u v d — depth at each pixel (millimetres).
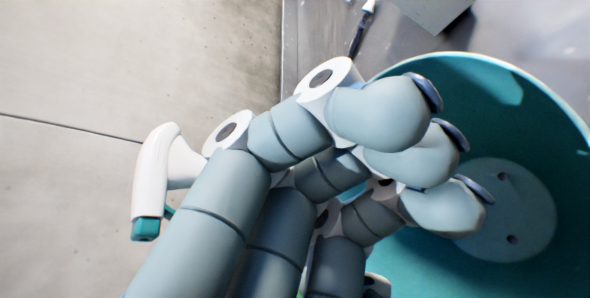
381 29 440
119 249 341
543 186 250
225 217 102
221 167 112
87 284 319
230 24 544
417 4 319
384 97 86
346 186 139
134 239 222
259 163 119
